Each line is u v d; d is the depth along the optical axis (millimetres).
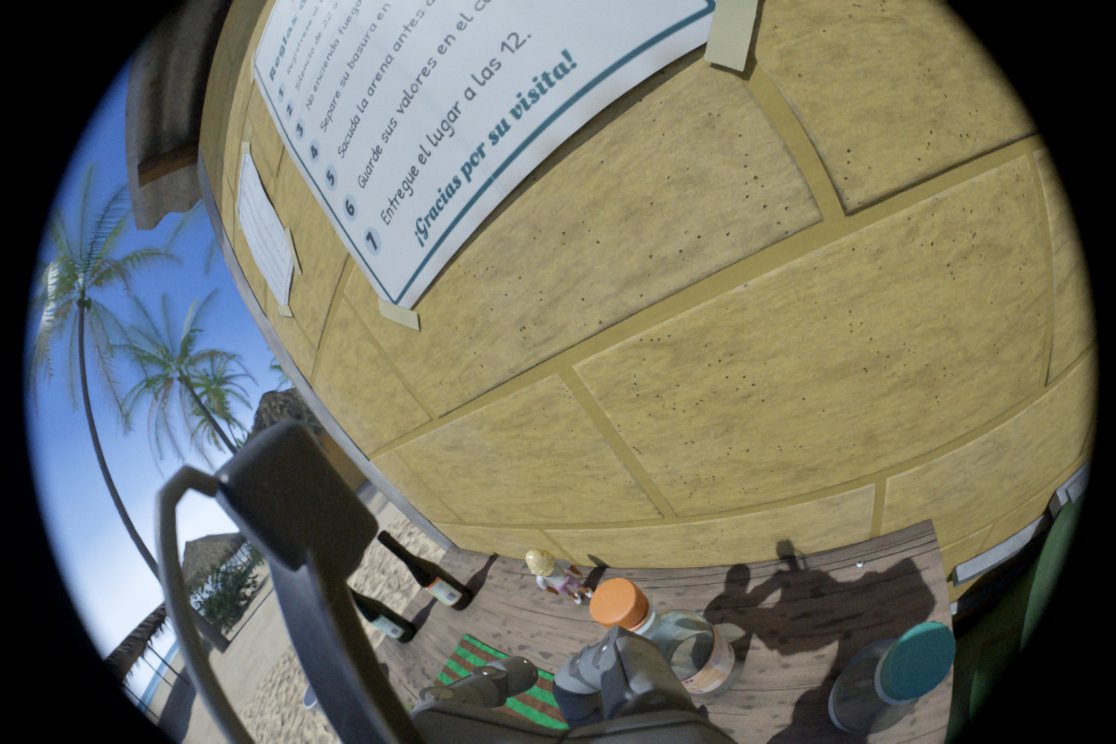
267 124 228
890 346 134
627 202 168
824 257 134
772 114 105
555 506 392
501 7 108
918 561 139
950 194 64
